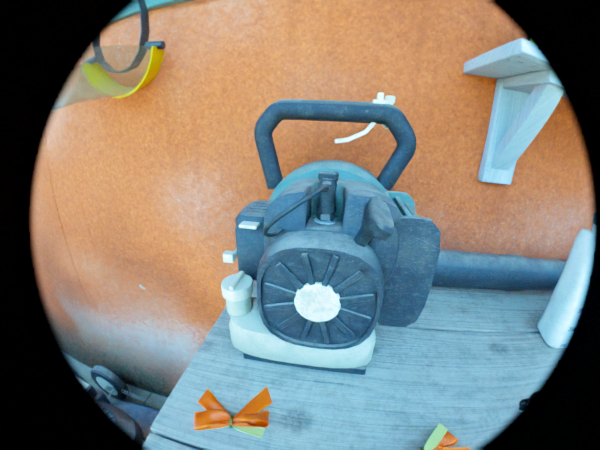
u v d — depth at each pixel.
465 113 0.477
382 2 0.423
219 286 0.717
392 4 0.422
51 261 0.806
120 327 0.866
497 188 0.521
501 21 0.398
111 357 0.966
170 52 0.500
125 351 0.922
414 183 0.542
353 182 0.324
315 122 0.522
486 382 0.297
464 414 0.258
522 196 0.518
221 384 0.294
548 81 0.298
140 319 0.827
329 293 0.259
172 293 0.754
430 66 0.455
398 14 0.428
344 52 0.466
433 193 0.544
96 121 0.579
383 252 0.274
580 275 0.294
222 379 0.300
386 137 0.515
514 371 0.308
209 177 0.597
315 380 0.308
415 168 0.530
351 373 0.317
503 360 0.329
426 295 0.289
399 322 0.308
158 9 0.466
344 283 0.252
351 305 0.266
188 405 0.263
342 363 0.303
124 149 0.598
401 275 0.284
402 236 0.266
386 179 0.414
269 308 0.277
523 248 0.561
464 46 0.431
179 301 0.763
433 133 0.500
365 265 0.242
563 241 0.539
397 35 0.442
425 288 0.286
